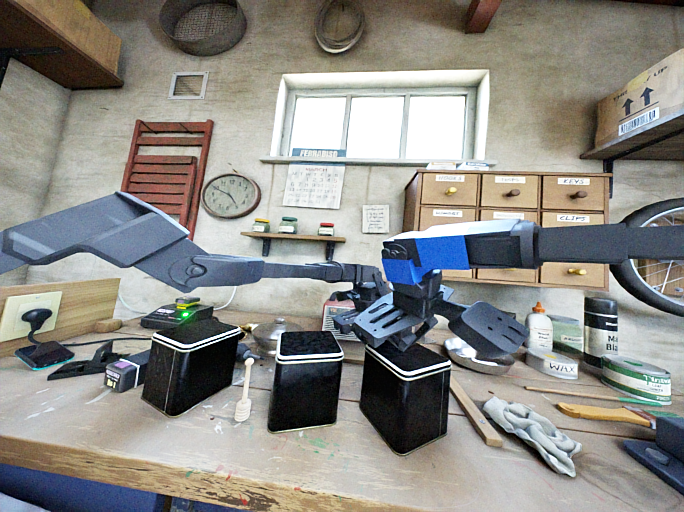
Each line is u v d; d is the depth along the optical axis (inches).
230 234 35.06
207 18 39.78
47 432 10.33
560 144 31.57
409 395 10.54
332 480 8.96
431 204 25.51
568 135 31.59
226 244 34.95
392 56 35.50
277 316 31.36
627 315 28.56
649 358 27.84
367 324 9.02
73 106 40.67
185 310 25.24
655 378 15.98
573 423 13.21
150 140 37.51
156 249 4.71
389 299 10.78
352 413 12.87
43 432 10.32
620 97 27.67
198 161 36.97
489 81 33.65
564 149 31.44
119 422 11.17
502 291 30.31
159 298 35.12
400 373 10.77
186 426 11.18
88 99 40.51
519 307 29.90
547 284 23.43
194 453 9.75
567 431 12.52
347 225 33.37
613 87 31.66
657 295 24.51
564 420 13.43
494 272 23.99
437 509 8.15
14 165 35.42
